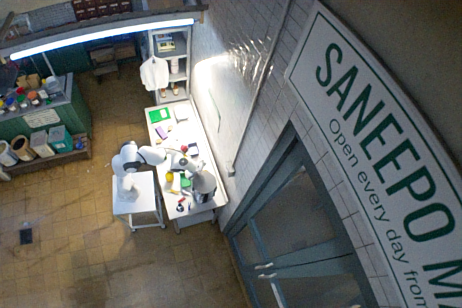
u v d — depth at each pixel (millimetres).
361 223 608
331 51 554
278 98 909
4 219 2350
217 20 1320
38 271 2156
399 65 406
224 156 1852
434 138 351
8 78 2507
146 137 3256
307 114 723
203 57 1792
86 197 2710
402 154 427
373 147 501
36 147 2431
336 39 525
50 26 2994
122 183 1674
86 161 2947
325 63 588
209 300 2339
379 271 554
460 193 313
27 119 2342
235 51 1188
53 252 2304
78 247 2396
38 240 2331
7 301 1893
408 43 372
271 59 883
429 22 317
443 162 340
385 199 490
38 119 2420
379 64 432
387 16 395
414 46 362
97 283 2239
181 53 2160
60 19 3053
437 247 364
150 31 1806
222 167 1989
